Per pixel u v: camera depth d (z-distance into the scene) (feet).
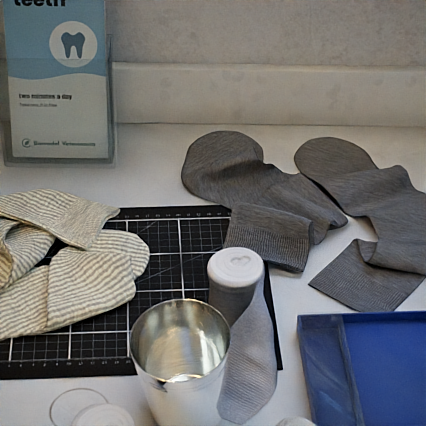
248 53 4.015
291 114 4.109
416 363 3.222
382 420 3.064
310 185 3.794
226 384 2.991
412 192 3.839
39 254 3.513
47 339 3.308
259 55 4.019
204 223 3.710
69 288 3.407
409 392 3.140
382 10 3.904
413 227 3.695
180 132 4.103
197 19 3.933
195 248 3.616
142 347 3.004
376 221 3.678
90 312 3.343
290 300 3.451
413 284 3.500
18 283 3.462
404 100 4.067
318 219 3.660
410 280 3.511
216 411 3.007
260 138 4.080
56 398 3.148
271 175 3.900
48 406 3.126
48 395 3.156
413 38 3.971
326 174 3.907
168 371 3.143
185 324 3.042
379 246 3.521
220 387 2.932
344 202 3.764
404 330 3.320
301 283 3.509
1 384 3.185
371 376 3.183
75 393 3.163
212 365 3.107
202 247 3.620
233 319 3.283
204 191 3.834
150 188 3.857
